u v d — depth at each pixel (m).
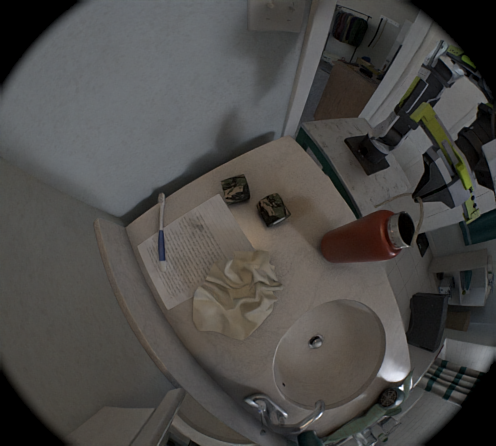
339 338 0.425
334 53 1.715
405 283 1.083
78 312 0.122
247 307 0.286
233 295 0.309
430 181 0.104
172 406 0.066
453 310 0.711
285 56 0.190
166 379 0.182
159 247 0.322
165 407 0.064
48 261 0.106
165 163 0.322
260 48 0.161
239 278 0.302
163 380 0.174
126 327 0.196
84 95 0.088
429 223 0.665
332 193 0.360
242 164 0.376
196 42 0.115
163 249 0.323
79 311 0.125
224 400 0.224
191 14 0.066
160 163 0.312
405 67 0.247
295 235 0.338
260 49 0.163
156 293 0.312
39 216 0.106
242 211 0.350
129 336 0.188
